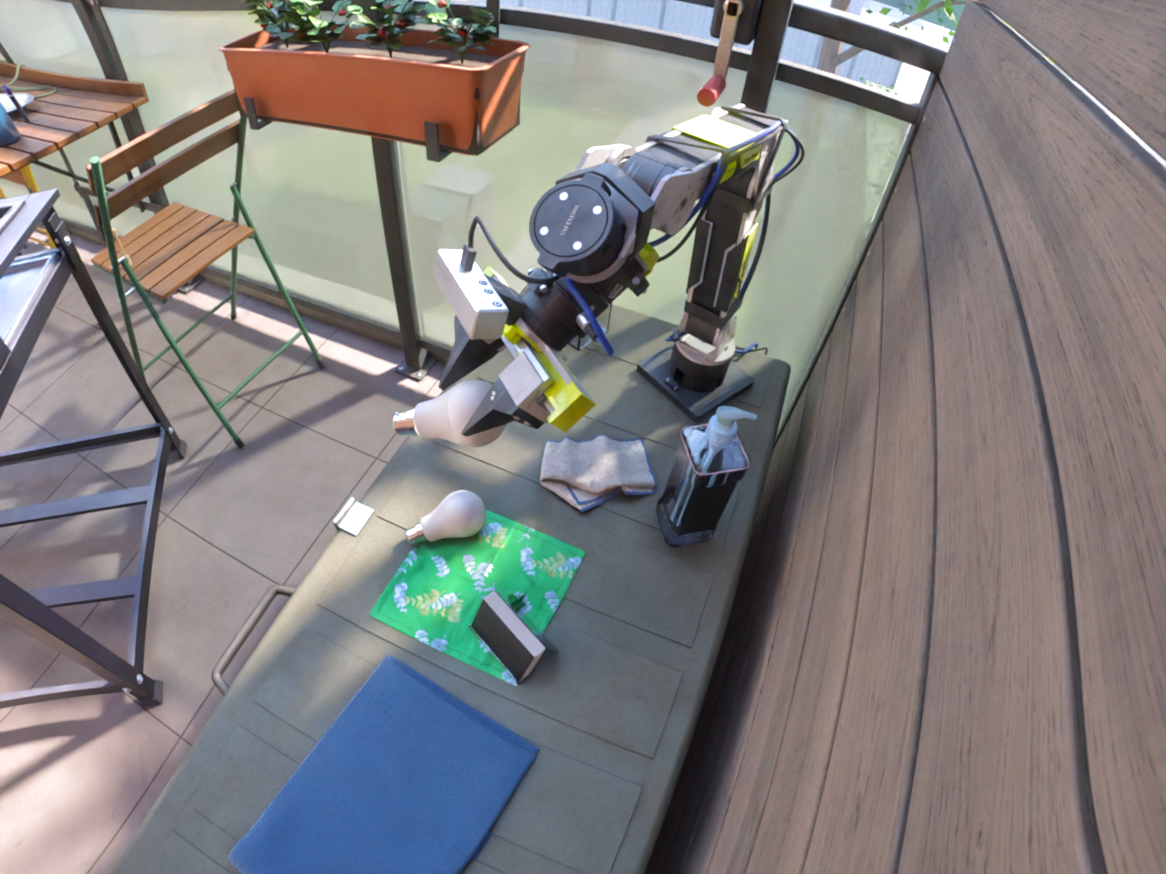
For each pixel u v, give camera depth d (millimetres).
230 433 1442
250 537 1325
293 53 865
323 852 515
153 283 1196
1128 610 166
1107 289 233
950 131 596
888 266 765
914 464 450
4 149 1083
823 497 727
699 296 828
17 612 689
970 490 335
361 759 585
